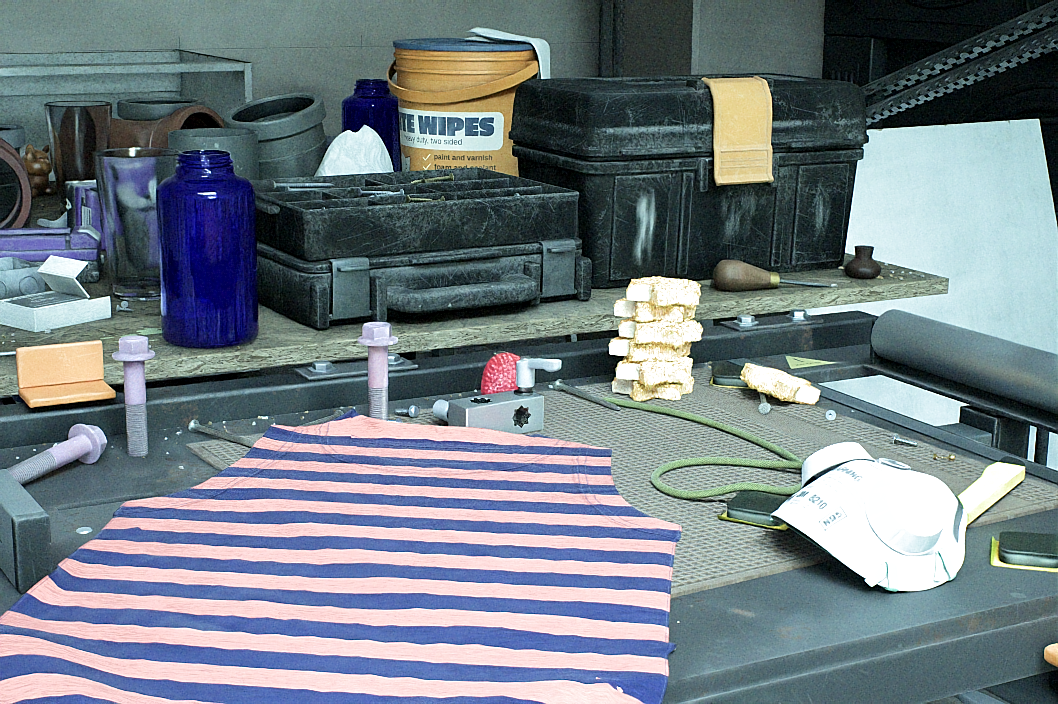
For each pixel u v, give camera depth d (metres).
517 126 1.870
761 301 1.754
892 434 1.189
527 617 0.847
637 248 1.781
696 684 0.793
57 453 1.077
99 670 0.778
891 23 3.156
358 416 1.171
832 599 0.888
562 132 1.778
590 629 0.838
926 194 2.498
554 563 0.923
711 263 1.839
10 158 1.961
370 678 0.779
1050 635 0.903
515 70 2.088
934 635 0.861
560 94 1.784
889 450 1.150
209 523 0.989
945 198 2.518
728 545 0.961
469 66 2.067
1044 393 1.205
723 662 0.807
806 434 1.187
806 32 3.484
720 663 0.806
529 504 1.021
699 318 1.721
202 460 1.119
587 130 1.733
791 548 0.957
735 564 0.931
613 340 1.286
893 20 3.151
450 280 1.649
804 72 3.503
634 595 0.878
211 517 0.999
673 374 1.264
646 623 0.847
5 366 1.428
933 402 2.459
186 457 1.125
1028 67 2.914
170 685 0.770
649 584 0.893
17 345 1.504
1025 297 2.590
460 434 1.152
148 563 0.921
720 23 3.752
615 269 1.776
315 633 0.830
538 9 4.726
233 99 3.868
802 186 1.858
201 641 0.819
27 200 1.978
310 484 1.055
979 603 0.885
